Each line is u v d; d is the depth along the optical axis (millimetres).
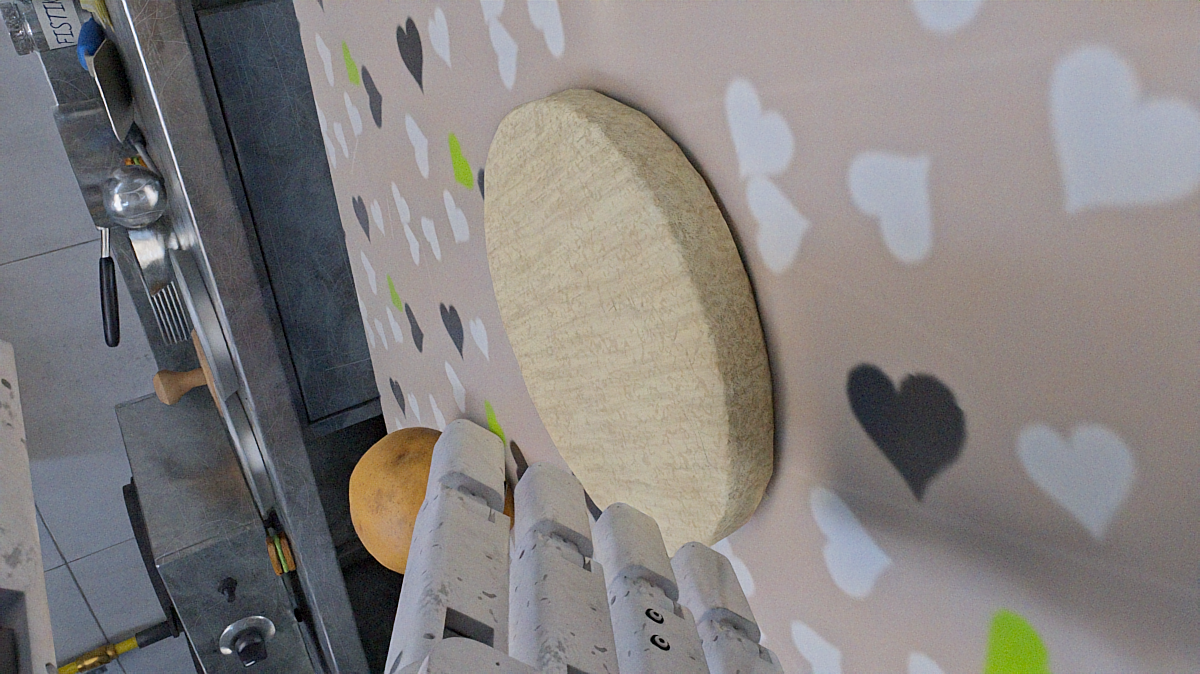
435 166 403
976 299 163
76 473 1667
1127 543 151
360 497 452
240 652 1256
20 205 1409
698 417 232
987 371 166
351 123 507
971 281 162
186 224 913
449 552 150
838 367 203
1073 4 130
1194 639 146
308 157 883
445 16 337
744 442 226
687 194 219
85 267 1501
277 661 1335
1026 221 148
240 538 1196
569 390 302
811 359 210
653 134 229
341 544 2018
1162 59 122
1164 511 143
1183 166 124
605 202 237
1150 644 154
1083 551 160
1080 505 157
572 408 306
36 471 1628
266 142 857
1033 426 161
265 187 877
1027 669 181
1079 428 152
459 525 159
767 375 224
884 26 161
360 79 463
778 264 210
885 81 165
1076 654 169
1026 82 140
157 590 1265
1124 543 152
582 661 144
